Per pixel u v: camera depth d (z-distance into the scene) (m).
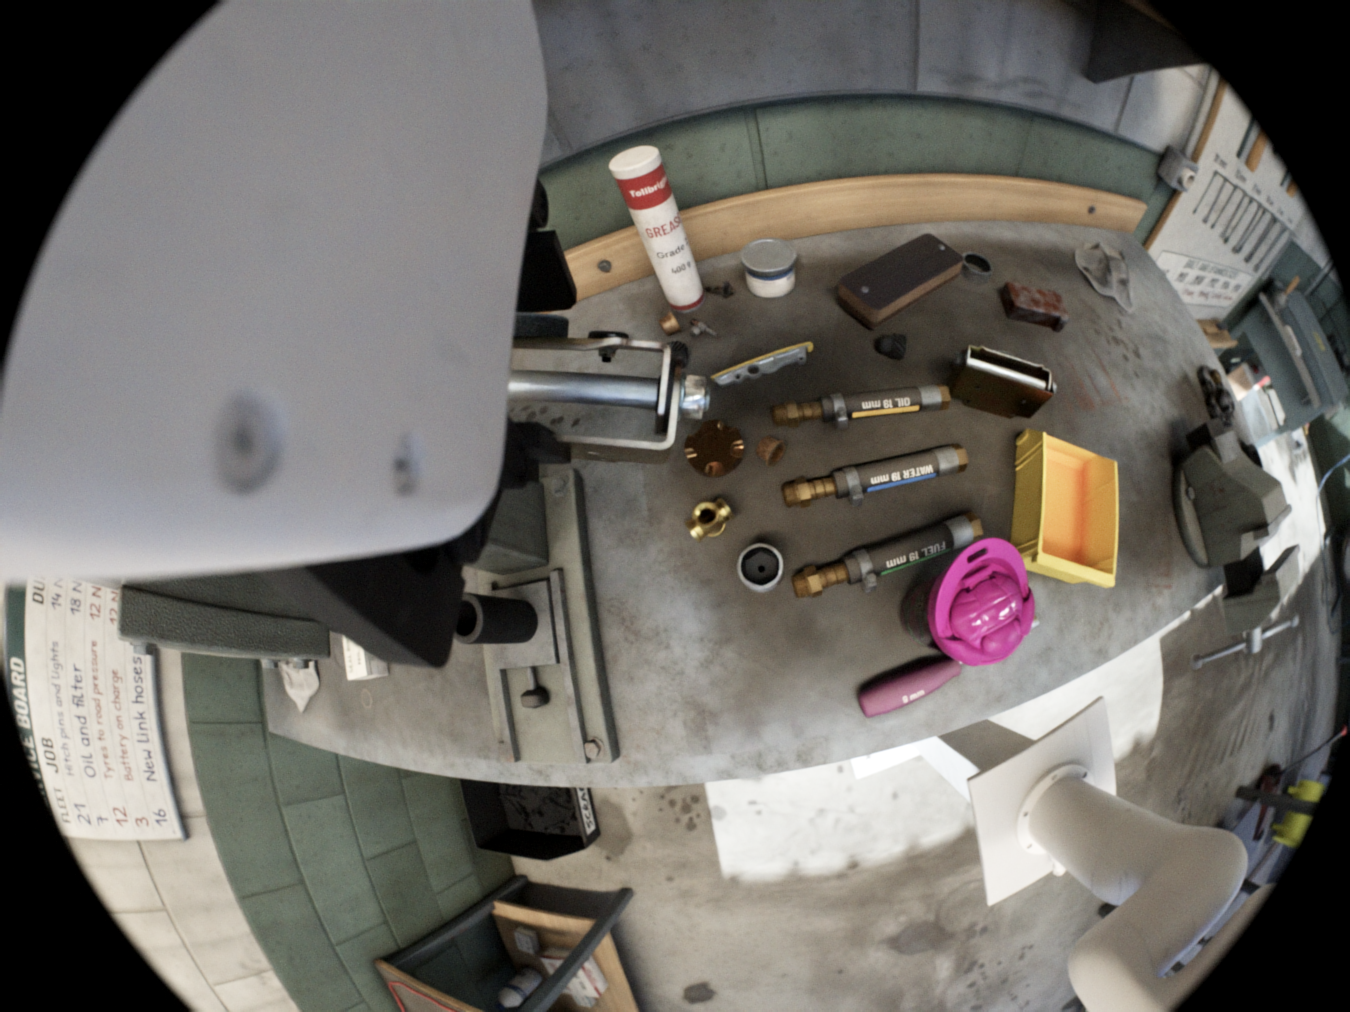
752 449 0.450
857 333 0.455
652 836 1.142
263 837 0.417
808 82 0.286
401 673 0.495
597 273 0.537
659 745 0.392
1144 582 0.286
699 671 0.404
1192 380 0.294
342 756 0.774
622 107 0.311
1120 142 0.202
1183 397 0.299
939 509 0.383
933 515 0.383
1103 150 0.239
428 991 0.409
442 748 0.450
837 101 0.309
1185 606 0.252
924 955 0.746
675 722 0.395
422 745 0.458
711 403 0.477
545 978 0.822
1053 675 0.304
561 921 0.897
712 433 0.442
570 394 0.120
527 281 0.108
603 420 0.509
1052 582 0.329
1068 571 0.271
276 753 0.578
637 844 1.144
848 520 0.405
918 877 0.883
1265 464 0.629
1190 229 0.259
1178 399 0.302
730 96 0.309
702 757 0.379
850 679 0.365
